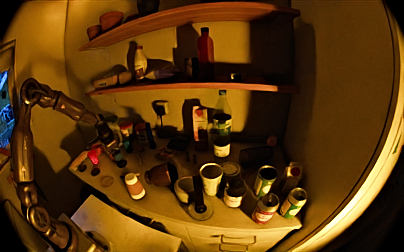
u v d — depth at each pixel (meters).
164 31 0.636
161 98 0.811
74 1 0.553
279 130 0.736
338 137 0.252
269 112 0.708
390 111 0.071
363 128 0.155
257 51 0.593
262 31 0.543
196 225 0.379
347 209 0.160
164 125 0.887
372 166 0.111
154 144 0.776
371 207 0.143
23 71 0.363
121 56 0.743
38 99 0.161
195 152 0.741
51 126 0.804
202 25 0.592
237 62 0.640
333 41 0.227
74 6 0.581
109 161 0.659
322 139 0.336
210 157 0.698
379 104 0.103
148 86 0.557
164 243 0.361
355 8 0.085
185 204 0.452
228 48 0.619
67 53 0.819
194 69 0.561
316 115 0.383
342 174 0.209
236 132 0.800
